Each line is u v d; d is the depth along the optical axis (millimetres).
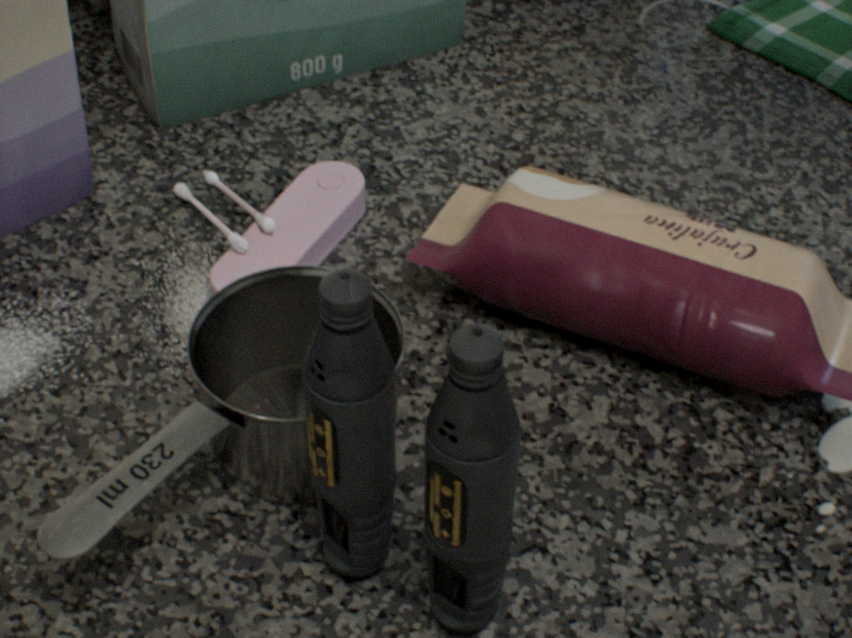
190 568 530
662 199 684
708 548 539
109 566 530
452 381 432
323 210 652
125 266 648
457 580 491
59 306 629
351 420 460
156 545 537
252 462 538
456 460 439
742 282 560
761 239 576
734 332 562
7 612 513
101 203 679
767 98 745
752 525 546
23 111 628
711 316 563
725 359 571
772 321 555
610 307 580
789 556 535
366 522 496
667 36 785
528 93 744
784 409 589
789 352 556
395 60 759
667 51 774
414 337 617
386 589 525
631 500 555
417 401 591
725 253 567
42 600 518
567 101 739
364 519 496
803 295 555
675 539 542
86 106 735
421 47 762
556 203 588
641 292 572
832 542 540
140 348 611
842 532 543
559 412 588
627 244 574
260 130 720
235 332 576
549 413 587
